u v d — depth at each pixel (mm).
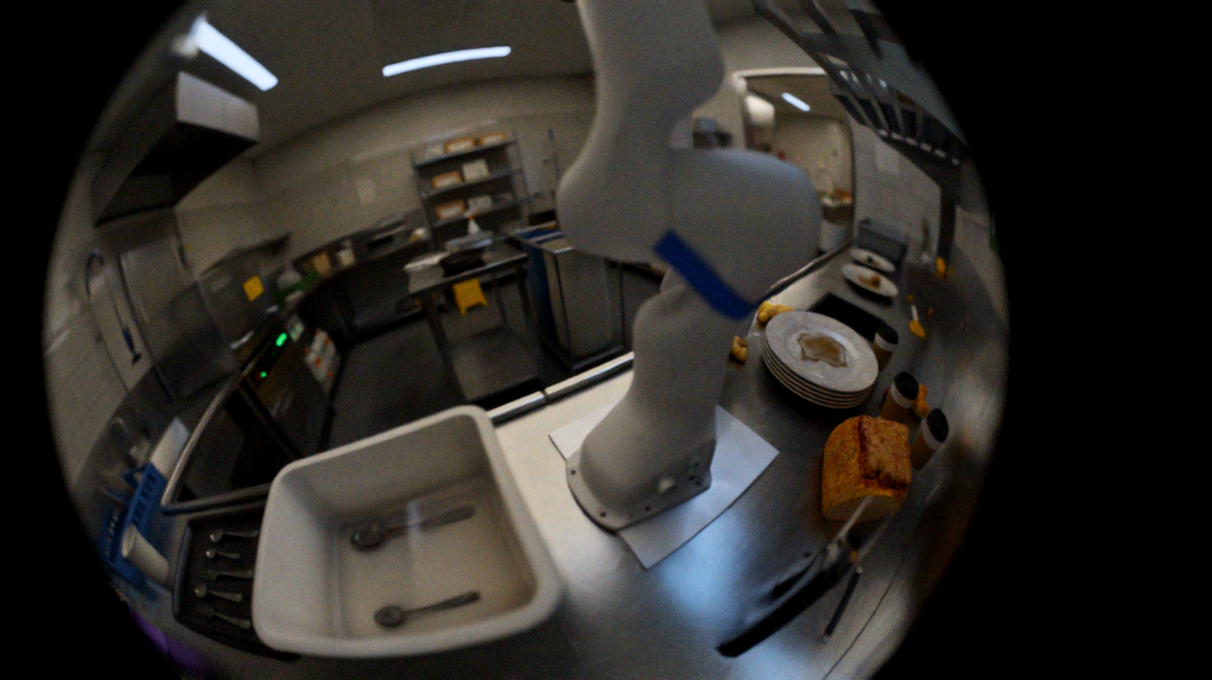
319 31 813
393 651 122
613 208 226
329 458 314
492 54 2010
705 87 140
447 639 135
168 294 939
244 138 975
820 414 347
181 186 945
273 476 1362
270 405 1249
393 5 883
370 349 3012
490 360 2065
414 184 3191
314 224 2921
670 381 277
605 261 3866
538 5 1250
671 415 296
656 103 159
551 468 429
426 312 1438
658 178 196
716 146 2019
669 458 301
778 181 141
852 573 121
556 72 2943
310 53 999
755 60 1159
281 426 1286
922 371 255
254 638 144
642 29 118
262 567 169
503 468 273
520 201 3267
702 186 176
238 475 1252
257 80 869
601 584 264
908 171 478
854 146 842
